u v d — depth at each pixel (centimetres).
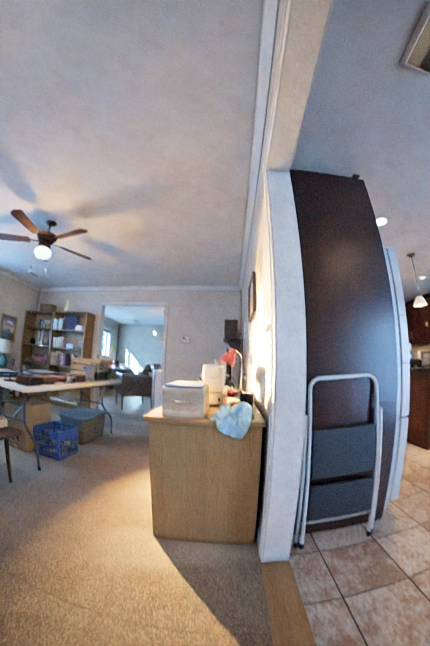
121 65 76.6
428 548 57.2
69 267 350.1
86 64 71.1
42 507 93.4
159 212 221.4
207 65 81.9
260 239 160.1
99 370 254.3
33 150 120.2
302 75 61.0
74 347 408.8
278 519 82.2
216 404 148.6
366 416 109.8
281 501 84.3
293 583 60.2
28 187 157.6
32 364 423.2
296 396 94.5
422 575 43.7
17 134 101.9
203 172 168.0
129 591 52.8
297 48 50.1
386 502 100.9
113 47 65.5
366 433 102.0
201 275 393.2
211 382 151.5
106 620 36.3
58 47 57.1
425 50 46.9
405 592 39.2
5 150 111.1
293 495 84.7
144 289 449.1
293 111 79.1
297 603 48.7
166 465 103.6
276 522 81.8
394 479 104.3
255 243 194.7
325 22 38.2
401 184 149.3
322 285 125.8
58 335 426.2
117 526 97.0
